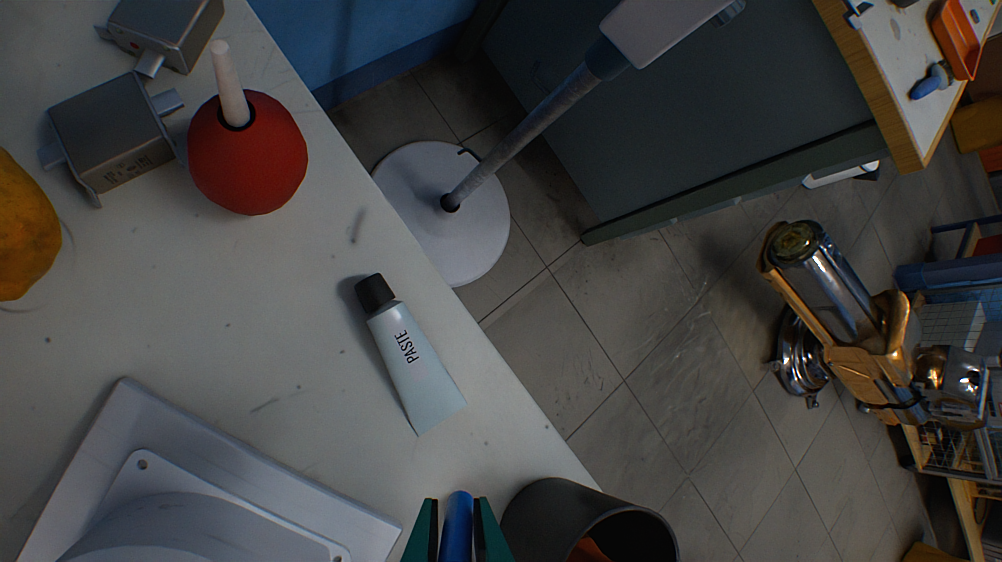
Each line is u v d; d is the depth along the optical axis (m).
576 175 1.189
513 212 1.246
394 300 0.271
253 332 0.253
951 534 2.211
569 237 1.309
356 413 0.271
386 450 0.276
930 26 0.625
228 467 0.228
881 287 1.998
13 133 0.206
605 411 1.304
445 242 1.122
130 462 0.205
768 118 0.721
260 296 0.256
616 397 1.323
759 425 1.558
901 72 0.540
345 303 0.275
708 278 1.513
